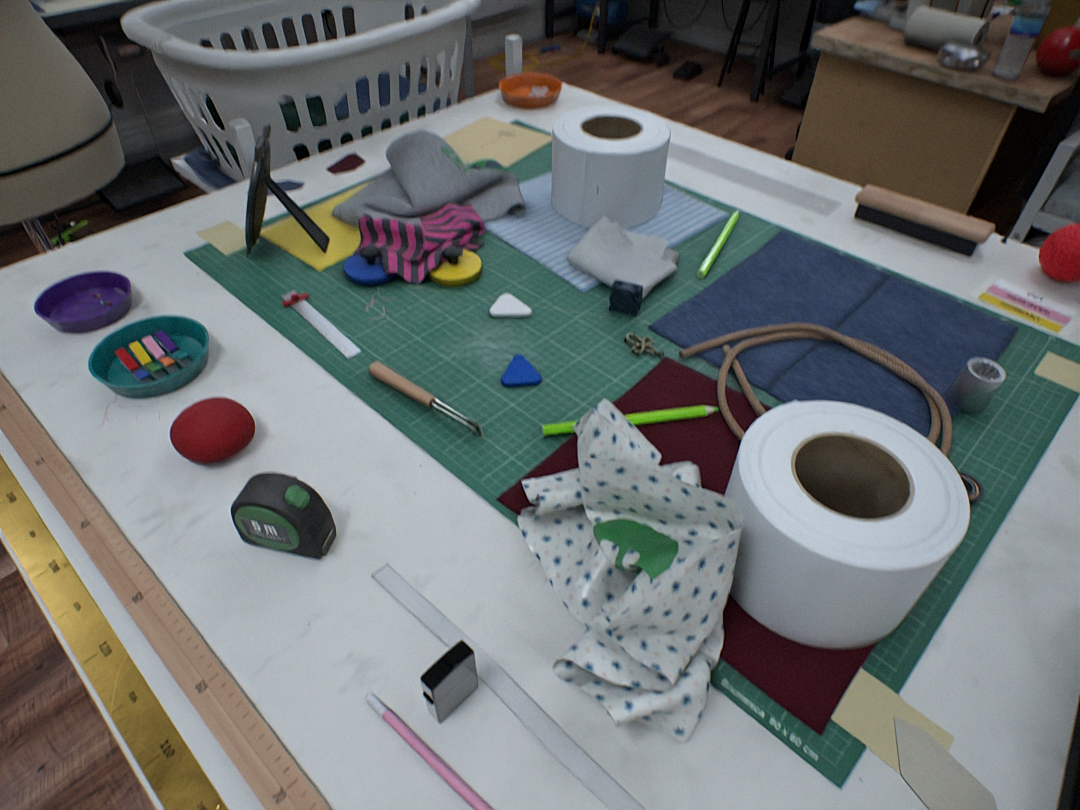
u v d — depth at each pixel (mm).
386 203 920
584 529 577
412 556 566
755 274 852
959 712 477
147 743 460
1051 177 1911
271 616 527
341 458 641
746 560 499
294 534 534
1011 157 2573
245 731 461
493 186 989
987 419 677
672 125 1184
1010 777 448
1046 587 547
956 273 864
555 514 588
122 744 460
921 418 675
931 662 503
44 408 686
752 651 504
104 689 485
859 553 439
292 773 442
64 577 549
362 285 833
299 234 918
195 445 608
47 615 527
